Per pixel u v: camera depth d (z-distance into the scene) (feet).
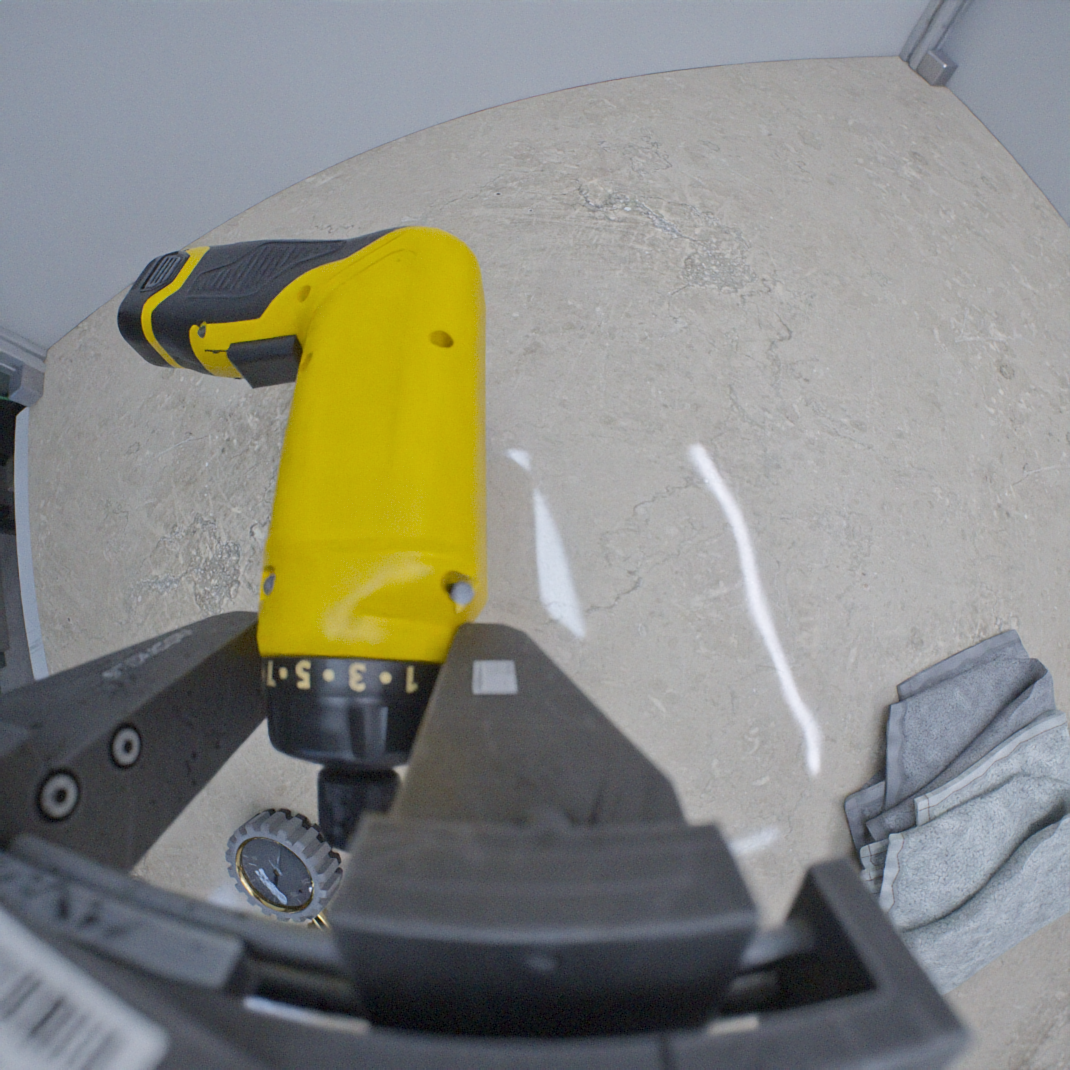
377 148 1.092
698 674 0.817
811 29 0.937
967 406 0.833
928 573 0.793
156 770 0.212
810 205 0.947
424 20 0.768
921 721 0.694
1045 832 0.479
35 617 0.986
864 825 0.707
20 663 3.925
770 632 0.815
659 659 0.828
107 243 0.948
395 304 0.384
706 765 0.788
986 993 0.599
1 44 0.431
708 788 0.780
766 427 0.873
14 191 0.672
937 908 0.539
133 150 0.763
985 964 0.520
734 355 0.901
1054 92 0.716
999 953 0.513
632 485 0.880
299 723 0.281
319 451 0.339
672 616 0.838
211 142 0.854
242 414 0.984
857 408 0.860
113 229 0.922
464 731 0.219
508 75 0.987
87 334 1.110
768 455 0.864
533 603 0.864
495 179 1.027
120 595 0.951
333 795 0.299
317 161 1.059
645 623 0.841
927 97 0.993
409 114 1.023
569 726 0.225
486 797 0.172
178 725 0.239
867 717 0.765
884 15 0.881
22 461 1.079
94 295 1.071
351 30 0.735
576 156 1.022
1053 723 0.564
